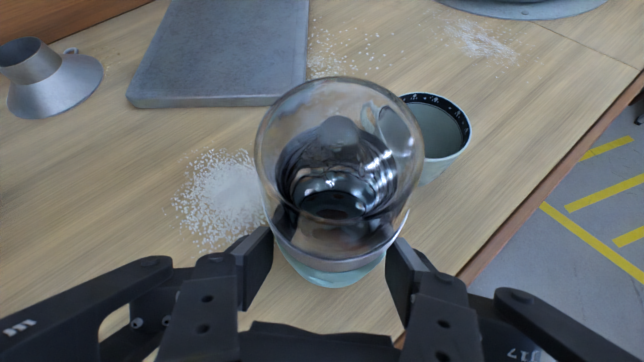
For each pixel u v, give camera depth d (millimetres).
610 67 288
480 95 277
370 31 338
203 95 273
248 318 185
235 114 279
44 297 198
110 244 215
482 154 242
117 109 290
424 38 326
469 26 334
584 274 966
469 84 285
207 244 212
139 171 249
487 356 67
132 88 283
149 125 276
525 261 996
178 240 215
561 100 269
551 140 246
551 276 967
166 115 282
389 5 364
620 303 916
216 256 79
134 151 261
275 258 204
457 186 227
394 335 176
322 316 184
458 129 189
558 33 321
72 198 238
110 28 366
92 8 356
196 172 246
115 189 240
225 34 324
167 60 305
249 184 236
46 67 278
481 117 263
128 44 347
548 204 1100
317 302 188
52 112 287
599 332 878
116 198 236
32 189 244
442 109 196
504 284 961
